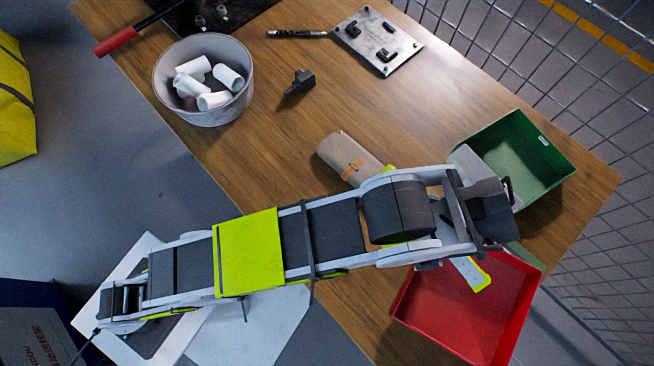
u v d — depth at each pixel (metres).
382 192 0.263
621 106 1.644
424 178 0.286
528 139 0.664
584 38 1.808
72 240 1.400
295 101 0.708
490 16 1.865
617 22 0.525
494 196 0.279
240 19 0.779
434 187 0.635
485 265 0.506
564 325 1.273
